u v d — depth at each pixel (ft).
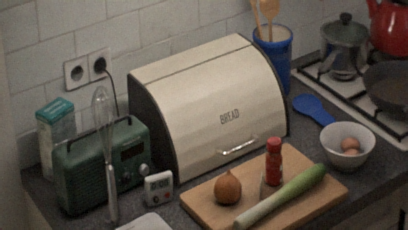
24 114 6.448
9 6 6.022
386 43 7.782
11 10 6.045
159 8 6.898
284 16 7.841
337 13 8.301
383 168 6.498
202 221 5.908
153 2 6.836
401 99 7.050
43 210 6.261
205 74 6.660
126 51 6.848
